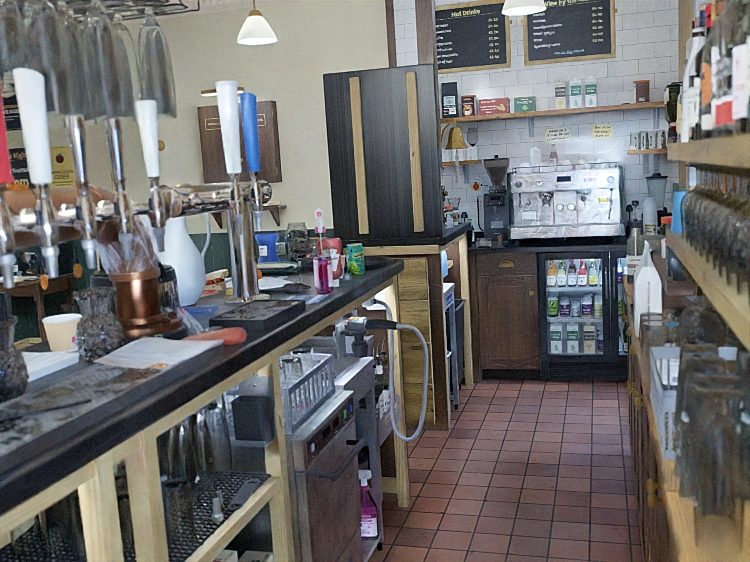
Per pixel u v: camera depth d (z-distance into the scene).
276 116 5.935
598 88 5.284
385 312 3.352
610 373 5.078
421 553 3.010
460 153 5.440
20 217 1.341
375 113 4.134
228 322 2.021
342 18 5.691
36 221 1.313
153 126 1.634
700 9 1.793
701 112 1.657
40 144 1.303
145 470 1.471
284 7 5.797
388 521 3.297
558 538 3.061
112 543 1.366
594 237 5.335
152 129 1.633
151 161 1.643
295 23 5.794
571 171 4.917
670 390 1.872
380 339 3.378
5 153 1.213
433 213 4.134
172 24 6.066
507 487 3.563
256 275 2.443
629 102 5.244
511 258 5.084
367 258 3.306
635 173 5.306
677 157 1.970
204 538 1.742
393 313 3.296
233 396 2.180
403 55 5.611
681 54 4.927
